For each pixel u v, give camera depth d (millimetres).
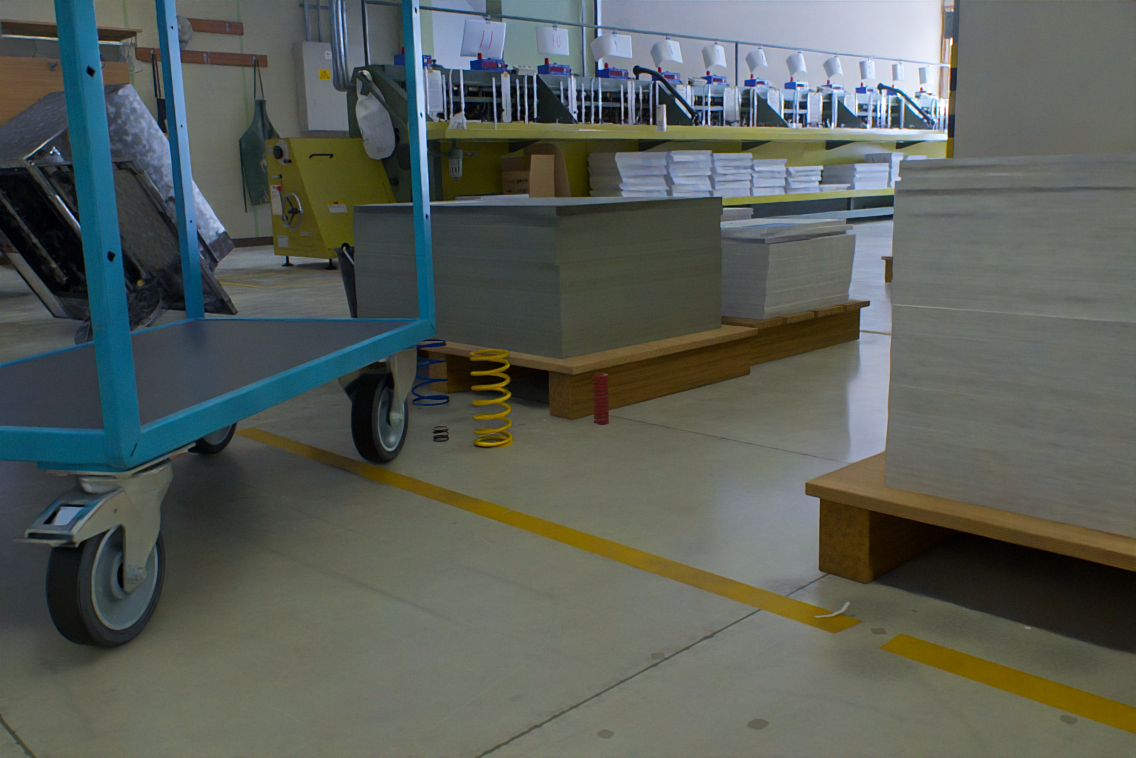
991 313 1138
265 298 4638
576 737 941
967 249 1153
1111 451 1072
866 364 2672
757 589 1260
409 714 991
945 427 1199
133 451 1087
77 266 4036
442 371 2462
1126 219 1033
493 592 1276
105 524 1106
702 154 7371
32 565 1415
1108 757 885
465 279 2408
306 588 1306
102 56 7178
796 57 9645
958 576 1282
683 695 1011
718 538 1440
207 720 991
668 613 1200
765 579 1291
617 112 7843
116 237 1054
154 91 7860
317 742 946
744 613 1194
